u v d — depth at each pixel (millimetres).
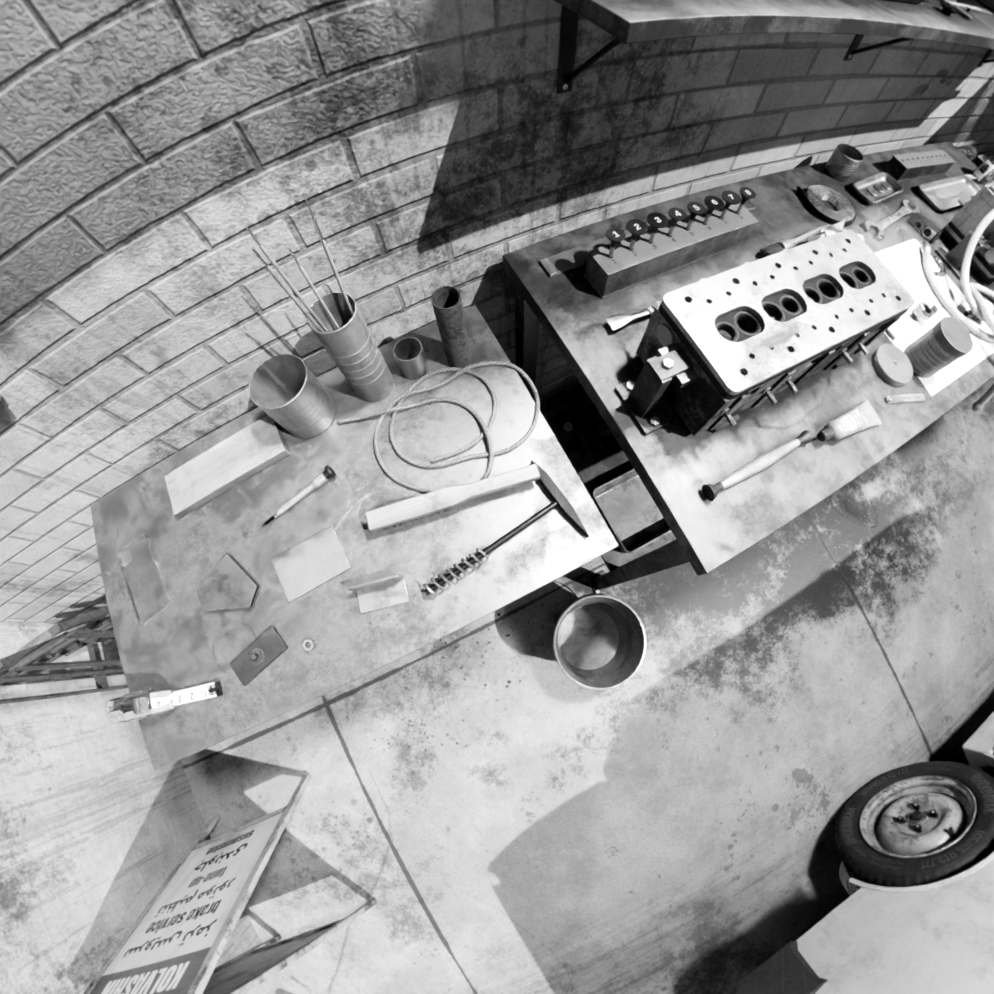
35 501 644
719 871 1167
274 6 277
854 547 1434
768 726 1287
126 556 666
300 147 419
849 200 761
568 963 1102
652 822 1222
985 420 1566
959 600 1364
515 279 713
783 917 1107
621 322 651
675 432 617
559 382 1351
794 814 1204
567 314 674
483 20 369
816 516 1469
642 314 654
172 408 670
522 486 684
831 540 1444
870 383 637
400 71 390
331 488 690
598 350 655
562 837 1219
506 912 1156
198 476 678
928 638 1334
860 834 1022
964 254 638
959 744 1221
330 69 356
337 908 1158
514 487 683
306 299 628
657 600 1408
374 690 1350
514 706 1332
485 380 726
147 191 368
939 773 1015
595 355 653
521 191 628
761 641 1361
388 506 640
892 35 322
